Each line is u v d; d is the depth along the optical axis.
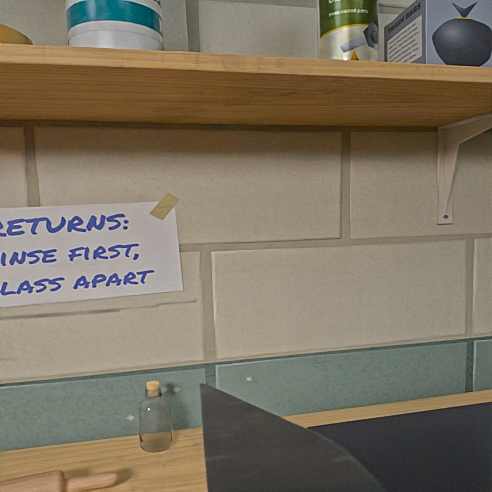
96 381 0.590
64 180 0.556
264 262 0.624
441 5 0.474
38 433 0.580
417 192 0.665
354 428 0.589
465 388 0.719
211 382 0.626
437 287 0.689
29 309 0.563
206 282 0.610
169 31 0.568
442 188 0.665
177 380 0.614
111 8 0.412
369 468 0.496
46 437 0.582
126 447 0.559
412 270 0.676
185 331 0.609
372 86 0.427
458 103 0.508
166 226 0.588
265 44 0.595
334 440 0.559
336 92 0.445
